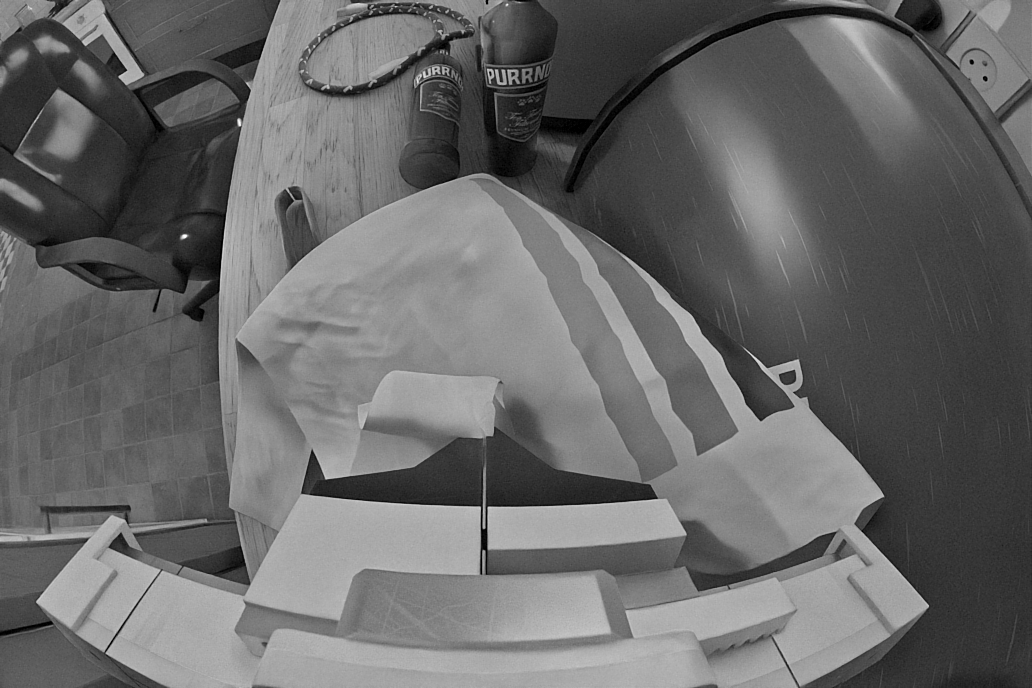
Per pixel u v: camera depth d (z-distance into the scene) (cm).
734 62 13.1
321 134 26.7
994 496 5.6
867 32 10.0
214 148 70.2
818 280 10.8
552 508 7.2
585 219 23.2
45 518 37.0
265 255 23.3
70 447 92.8
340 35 31.3
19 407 92.4
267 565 5.1
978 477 6.1
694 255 14.8
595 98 24.2
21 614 5.8
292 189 23.1
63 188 47.7
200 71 64.2
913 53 9.3
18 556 17.0
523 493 7.9
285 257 21.3
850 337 9.8
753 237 12.6
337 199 24.8
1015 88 9.0
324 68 29.4
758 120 12.4
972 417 6.6
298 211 24.4
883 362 9.0
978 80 12.2
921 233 8.4
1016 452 5.4
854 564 5.9
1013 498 5.1
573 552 6.3
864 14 10.1
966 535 5.9
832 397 10.1
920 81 8.8
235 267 22.9
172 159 73.7
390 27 31.8
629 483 8.4
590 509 7.2
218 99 147.8
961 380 7.1
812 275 10.9
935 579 6.2
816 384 10.6
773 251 12.0
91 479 90.9
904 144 8.9
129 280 66.0
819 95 10.8
